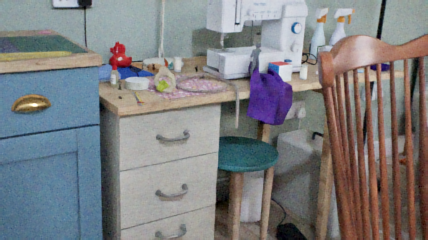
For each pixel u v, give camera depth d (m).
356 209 1.114
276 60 1.863
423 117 1.219
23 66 1.291
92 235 1.570
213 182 1.714
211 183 1.711
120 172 1.498
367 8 2.695
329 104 0.910
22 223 1.438
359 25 2.699
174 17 2.065
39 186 1.434
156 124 1.520
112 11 1.910
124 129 1.464
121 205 1.534
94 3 1.863
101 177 1.639
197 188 1.682
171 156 1.585
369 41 1.120
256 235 2.198
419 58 1.214
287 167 2.410
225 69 1.747
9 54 1.277
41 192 1.443
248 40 2.312
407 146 1.218
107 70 1.720
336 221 2.190
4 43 1.467
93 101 1.442
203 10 2.132
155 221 1.624
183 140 1.593
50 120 1.388
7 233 1.422
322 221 2.140
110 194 1.587
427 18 3.014
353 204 1.078
